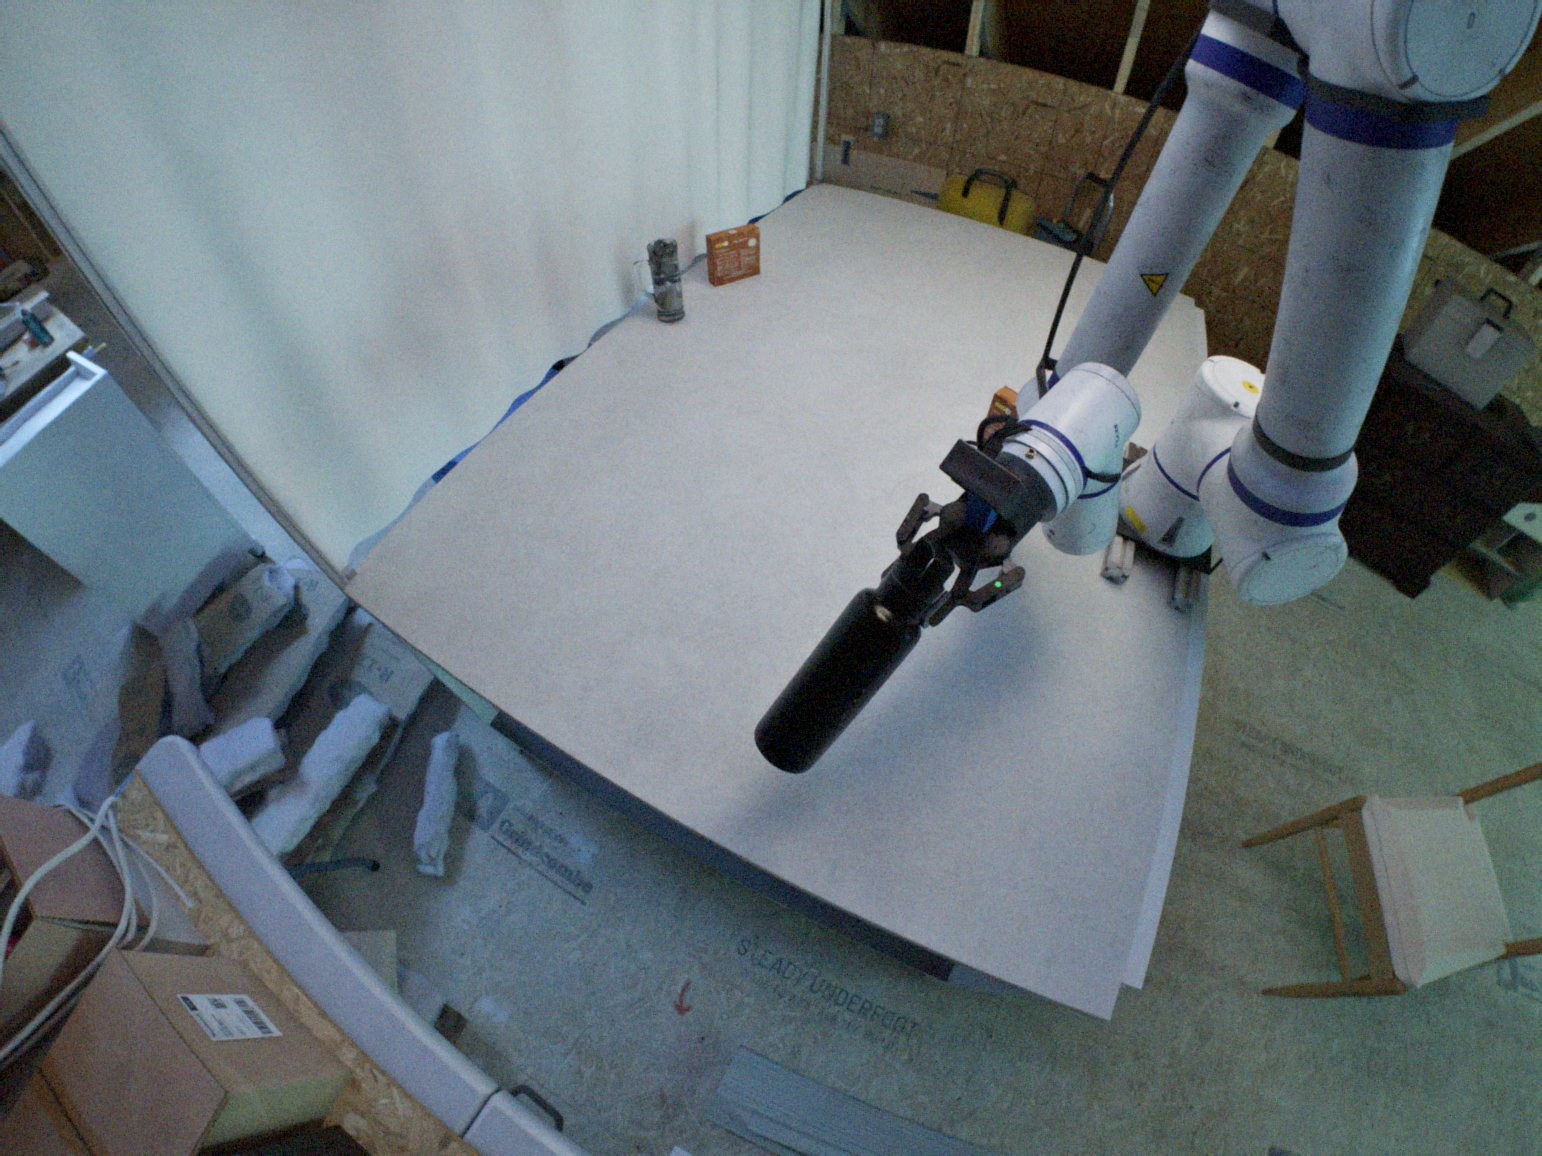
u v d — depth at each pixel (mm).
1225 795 1489
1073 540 689
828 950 1294
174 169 427
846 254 1509
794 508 982
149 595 1433
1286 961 1200
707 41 1083
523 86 781
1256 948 1232
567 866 1385
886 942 1112
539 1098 594
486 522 954
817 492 1003
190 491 1492
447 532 941
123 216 396
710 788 722
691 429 1086
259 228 543
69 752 1377
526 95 795
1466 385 1397
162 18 329
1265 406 530
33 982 351
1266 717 1629
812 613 870
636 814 1256
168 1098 334
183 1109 332
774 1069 1103
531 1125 544
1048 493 551
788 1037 1174
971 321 1334
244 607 1483
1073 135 1934
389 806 1432
